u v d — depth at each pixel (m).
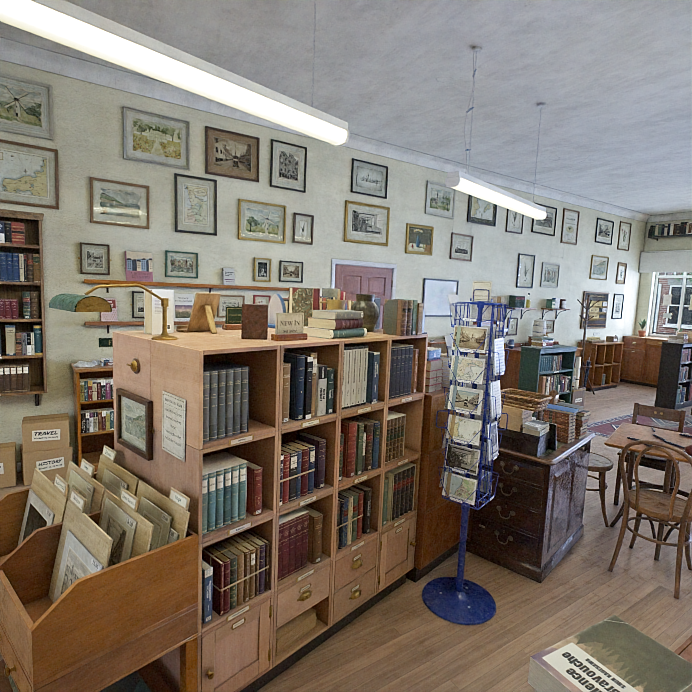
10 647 1.463
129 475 1.924
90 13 1.580
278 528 1.962
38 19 1.479
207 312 2.174
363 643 2.314
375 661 2.204
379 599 2.631
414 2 3.005
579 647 0.679
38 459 3.935
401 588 2.757
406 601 2.643
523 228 7.783
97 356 4.429
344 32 3.390
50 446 3.990
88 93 4.140
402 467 2.676
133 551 1.571
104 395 4.193
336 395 2.145
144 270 4.524
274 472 1.912
